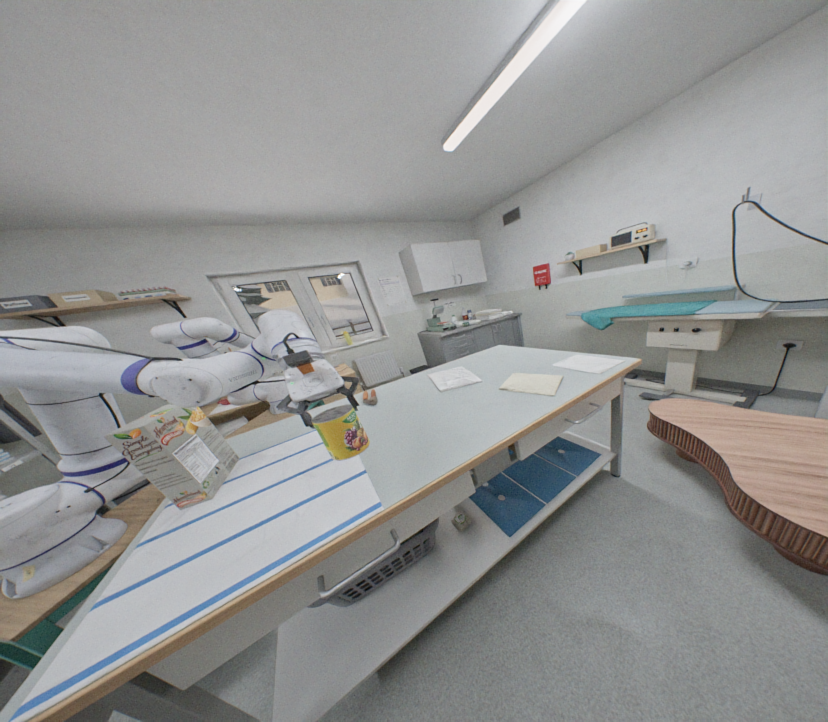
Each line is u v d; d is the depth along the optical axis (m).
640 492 1.085
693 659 0.617
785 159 1.203
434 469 0.541
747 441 0.912
